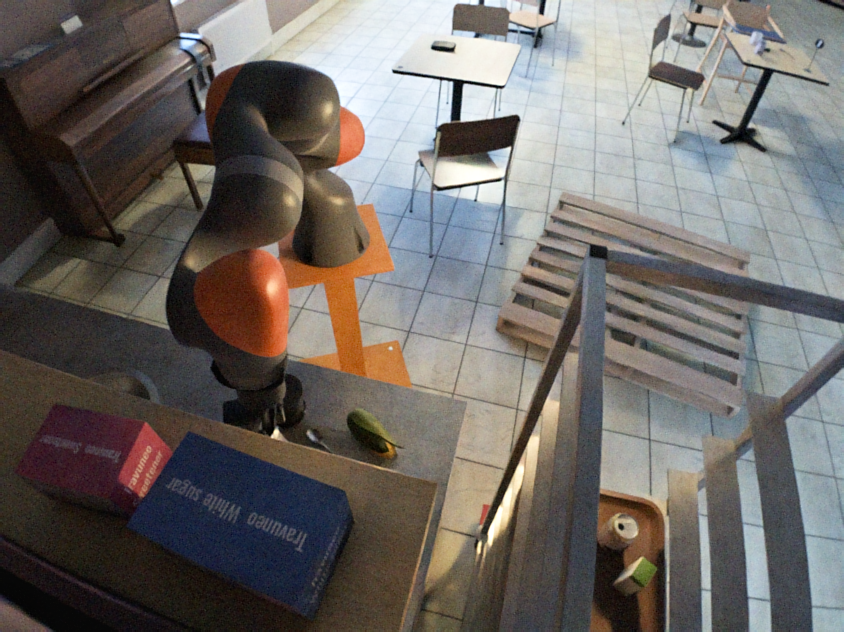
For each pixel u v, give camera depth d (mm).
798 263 2851
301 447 644
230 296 576
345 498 506
